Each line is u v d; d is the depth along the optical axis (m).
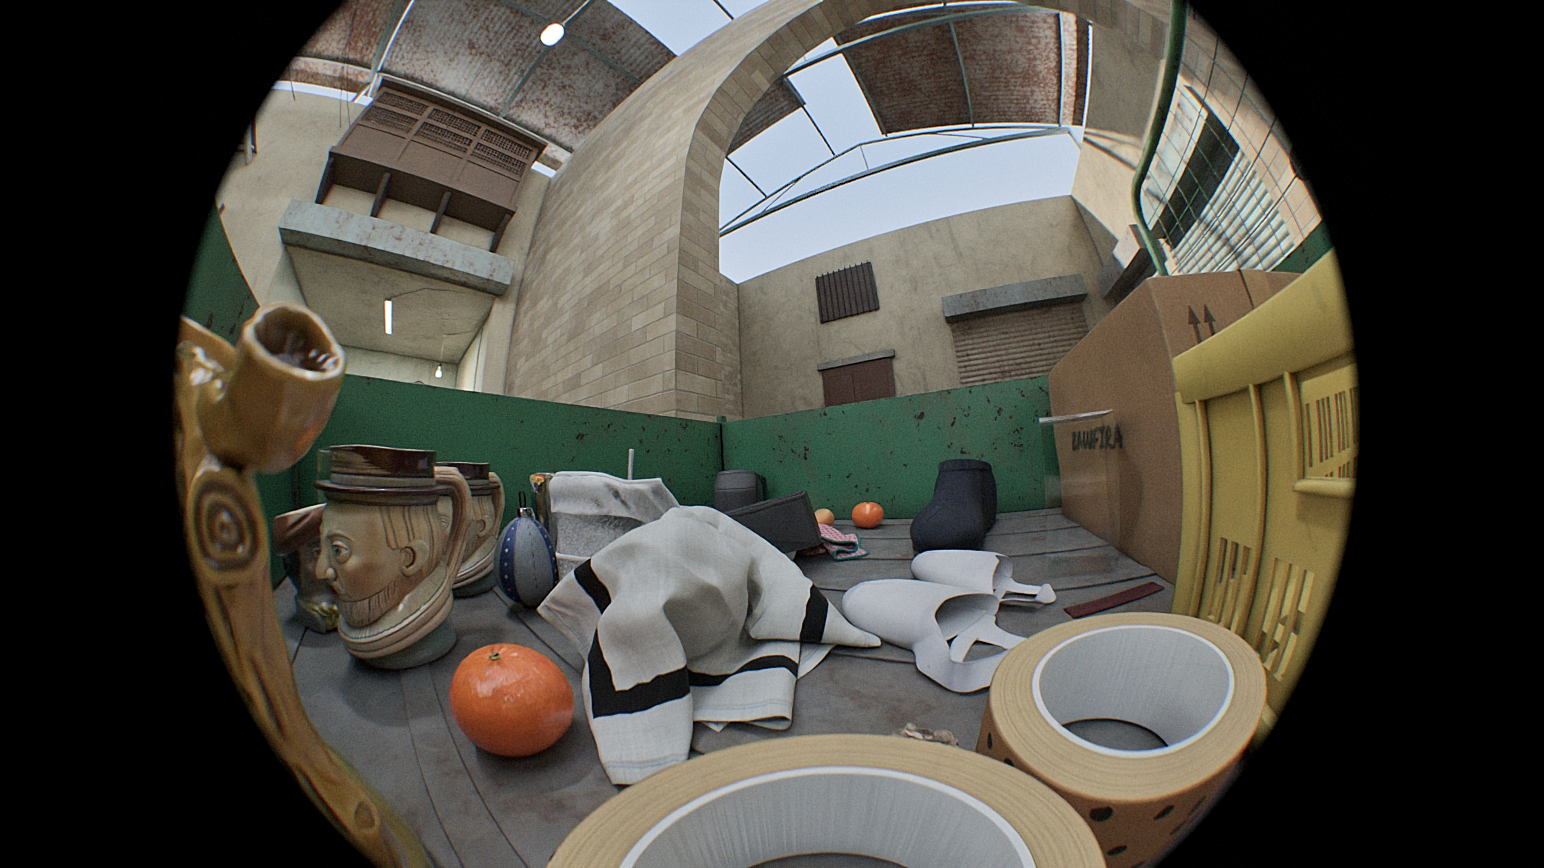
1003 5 1.158
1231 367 0.051
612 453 0.664
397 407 0.320
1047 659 0.080
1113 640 0.075
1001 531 0.440
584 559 0.262
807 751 0.067
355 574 0.091
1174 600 0.082
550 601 0.174
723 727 0.127
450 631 0.154
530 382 2.304
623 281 1.659
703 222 1.608
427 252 1.833
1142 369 0.188
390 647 0.095
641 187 1.728
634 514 0.307
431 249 1.862
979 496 0.430
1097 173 2.251
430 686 0.099
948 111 3.110
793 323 5.719
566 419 0.583
